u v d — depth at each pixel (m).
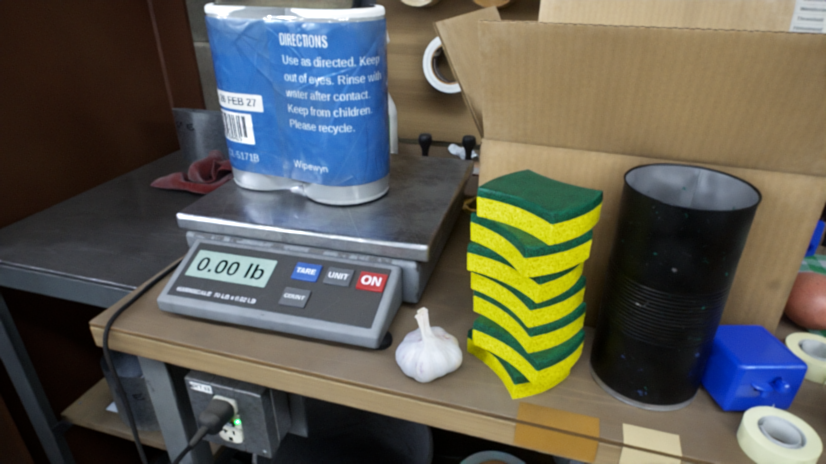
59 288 0.772
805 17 0.890
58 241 0.840
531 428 0.462
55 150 1.087
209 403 0.608
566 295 0.450
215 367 0.554
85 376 1.235
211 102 1.358
